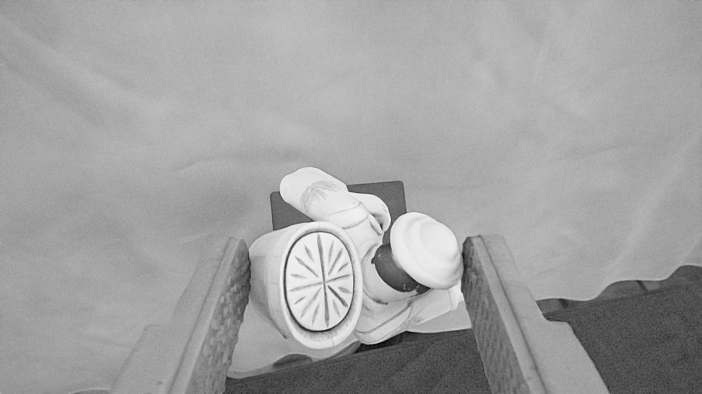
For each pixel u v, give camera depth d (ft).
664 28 1.118
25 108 0.962
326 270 0.462
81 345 1.546
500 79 1.078
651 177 1.458
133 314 1.481
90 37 0.845
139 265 1.367
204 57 0.940
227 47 0.917
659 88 1.241
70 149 1.050
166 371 0.332
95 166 1.083
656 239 1.816
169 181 1.110
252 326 1.634
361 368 1.815
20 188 1.058
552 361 0.336
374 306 0.504
